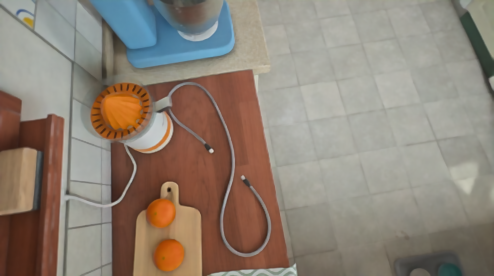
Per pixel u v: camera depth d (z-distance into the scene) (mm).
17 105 359
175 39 652
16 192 301
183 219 554
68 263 422
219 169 600
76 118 502
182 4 649
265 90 1649
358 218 1420
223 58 685
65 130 474
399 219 1416
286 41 1754
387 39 1750
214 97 652
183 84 658
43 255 301
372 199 1449
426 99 1619
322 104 1617
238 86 660
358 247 1378
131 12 529
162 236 544
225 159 607
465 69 1677
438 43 1736
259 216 569
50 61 465
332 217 1424
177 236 544
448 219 1413
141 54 641
